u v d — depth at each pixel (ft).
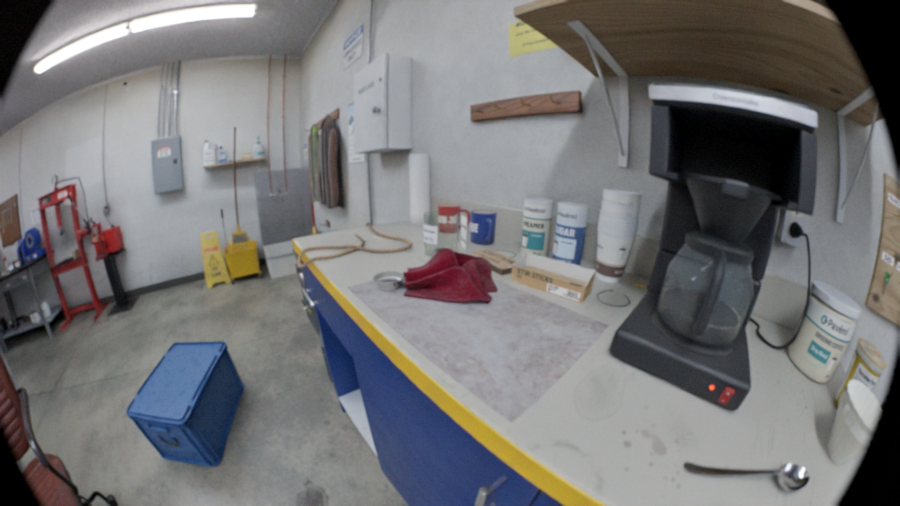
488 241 2.647
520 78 2.360
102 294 5.674
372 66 3.584
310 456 3.073
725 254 0.653
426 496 1.693
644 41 0.986
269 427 3.420
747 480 0.284
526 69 2.273
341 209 7.091
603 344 1.108
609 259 1.730
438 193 3.792
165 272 7.715
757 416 0.473
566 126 2.159
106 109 4.118
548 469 0.589
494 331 1.252
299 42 7.545
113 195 5.475
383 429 2.001
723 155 0.809
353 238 2.915
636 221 1.594
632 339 0.915
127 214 6.109
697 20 0.568
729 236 0.662
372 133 3.951
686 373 0.722
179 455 2.253
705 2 0.418
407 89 3.668
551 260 1.781
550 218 2.185
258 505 2.131
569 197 2.328
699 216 0.785
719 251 0.657
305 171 9.697
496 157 2.877
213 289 8.070
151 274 7.287
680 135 0.889
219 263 8.415
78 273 4.668
